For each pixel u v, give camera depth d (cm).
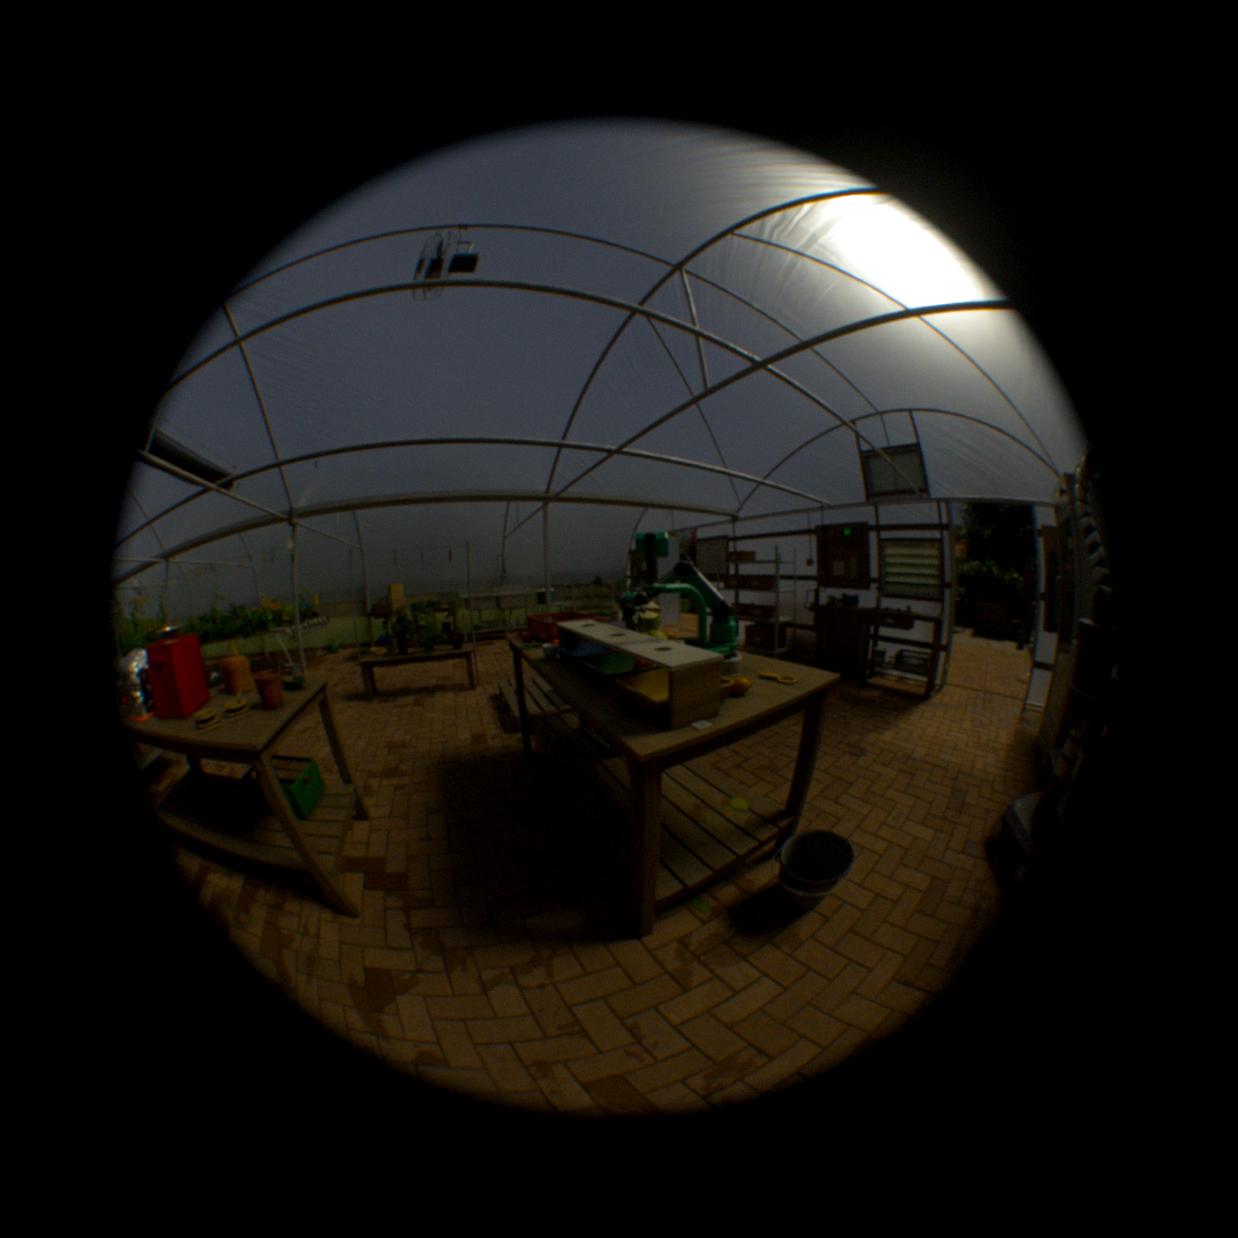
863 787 134.8
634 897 75.4
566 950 68.7
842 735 197.8
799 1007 28.5
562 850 122.3
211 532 156.3
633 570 784.9
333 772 151.1
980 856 41.8
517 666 198.2
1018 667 200.4
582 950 69.1
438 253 56.3
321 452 127.8
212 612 253.6
